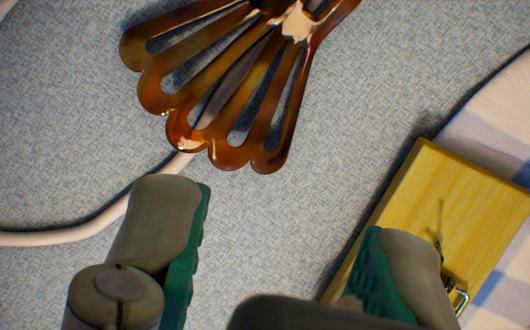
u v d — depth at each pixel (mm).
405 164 296
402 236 145
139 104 292
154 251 121
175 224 129
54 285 315
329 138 299
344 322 56
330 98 294
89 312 106
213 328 324
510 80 292
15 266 311
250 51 284
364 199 308
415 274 136
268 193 306
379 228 149
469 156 301
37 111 291
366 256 145
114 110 292
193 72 289
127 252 121
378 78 292
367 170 304
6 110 290
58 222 306
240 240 312
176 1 280
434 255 144
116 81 289
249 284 318
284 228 311
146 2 280
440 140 297
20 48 283
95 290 109
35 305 318
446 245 302
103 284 110
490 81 291
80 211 305
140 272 116
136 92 290
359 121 297
